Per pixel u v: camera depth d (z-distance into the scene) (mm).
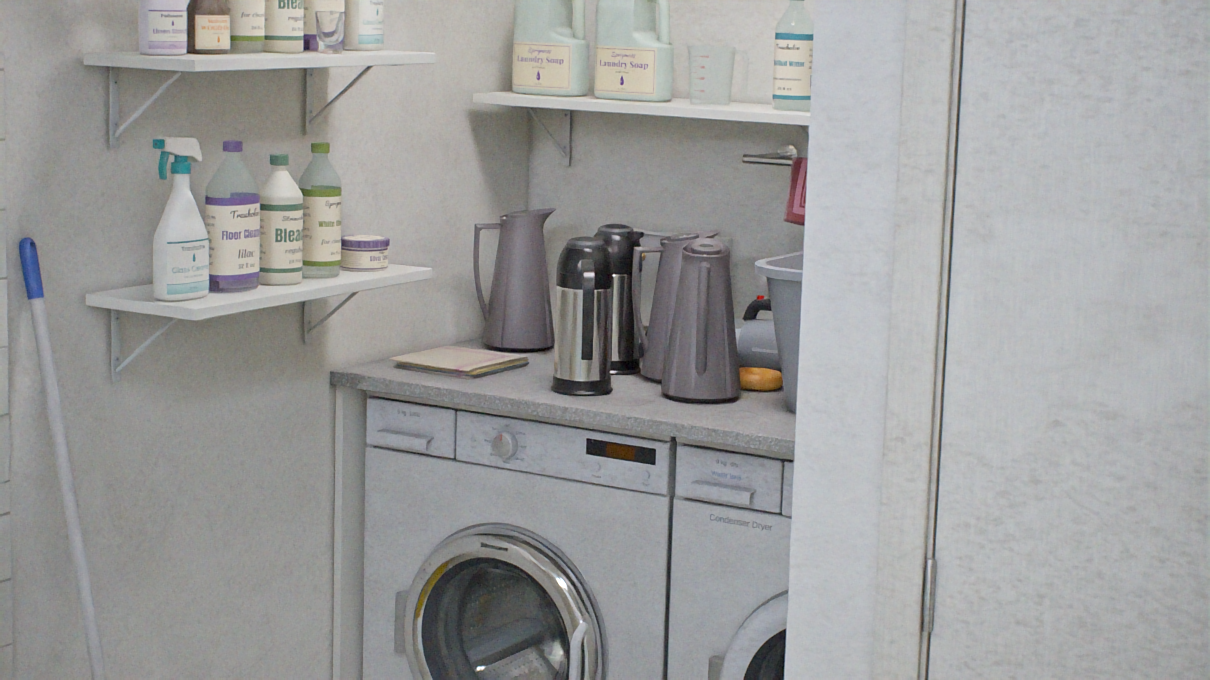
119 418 3793
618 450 4047
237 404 4059
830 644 2722
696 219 4618
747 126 4529
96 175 3681
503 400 4076
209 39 3657
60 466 3560
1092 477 2520
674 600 4031
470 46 4576
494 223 4546
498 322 4542
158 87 3786
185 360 3923
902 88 2568
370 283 3953
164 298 3609
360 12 3994
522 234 4522
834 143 2635
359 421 4353
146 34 3556
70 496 3564
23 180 3541
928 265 2578
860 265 2637
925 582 2634
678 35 4586
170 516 3934
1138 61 2433
